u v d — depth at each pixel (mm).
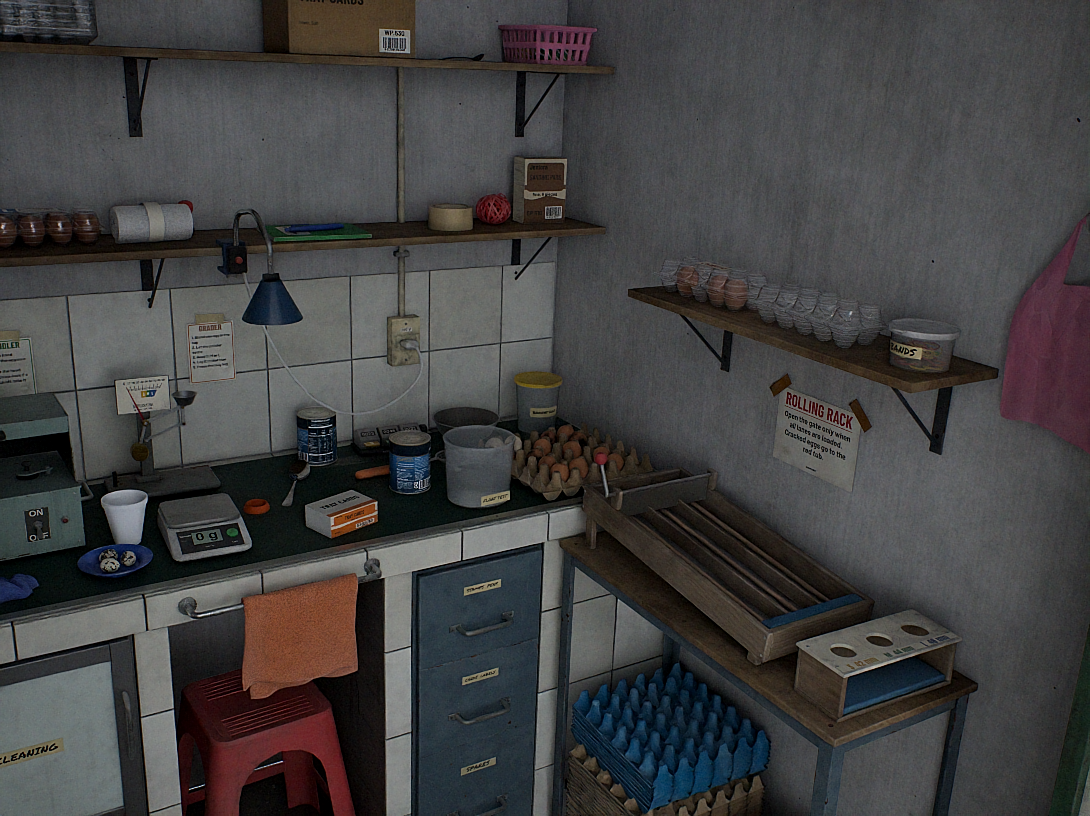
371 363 2555
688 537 2053
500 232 2398
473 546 2145
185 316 2295
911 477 1857
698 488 2214
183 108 2182
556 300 2778
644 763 2108
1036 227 1596
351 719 2353
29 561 1918
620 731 2183
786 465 2120
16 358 2143
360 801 2372
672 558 1963
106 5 2058
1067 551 1621
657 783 2073
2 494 1885
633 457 2393
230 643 2578
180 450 2380
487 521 2162
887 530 1919
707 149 2200
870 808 2045
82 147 2106
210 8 2155
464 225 2398
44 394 2034
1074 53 1513
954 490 1783
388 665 2135
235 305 2345
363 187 2427
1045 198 1578
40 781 1817
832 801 1666
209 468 2324
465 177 2552
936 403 1784
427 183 2506
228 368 2374
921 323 1680
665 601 2003
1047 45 1546
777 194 2045
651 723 2265
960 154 1691
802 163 1980
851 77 1857
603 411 2656
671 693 2359
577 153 2608
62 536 1943
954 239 1720
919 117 1748
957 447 1767
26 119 2043
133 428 2306
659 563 2001
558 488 2282
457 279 2611
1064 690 1657
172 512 2014
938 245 1748
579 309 2690
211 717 2161
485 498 2203
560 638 2305
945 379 1615
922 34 1723
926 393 1806
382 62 2144
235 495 2235
